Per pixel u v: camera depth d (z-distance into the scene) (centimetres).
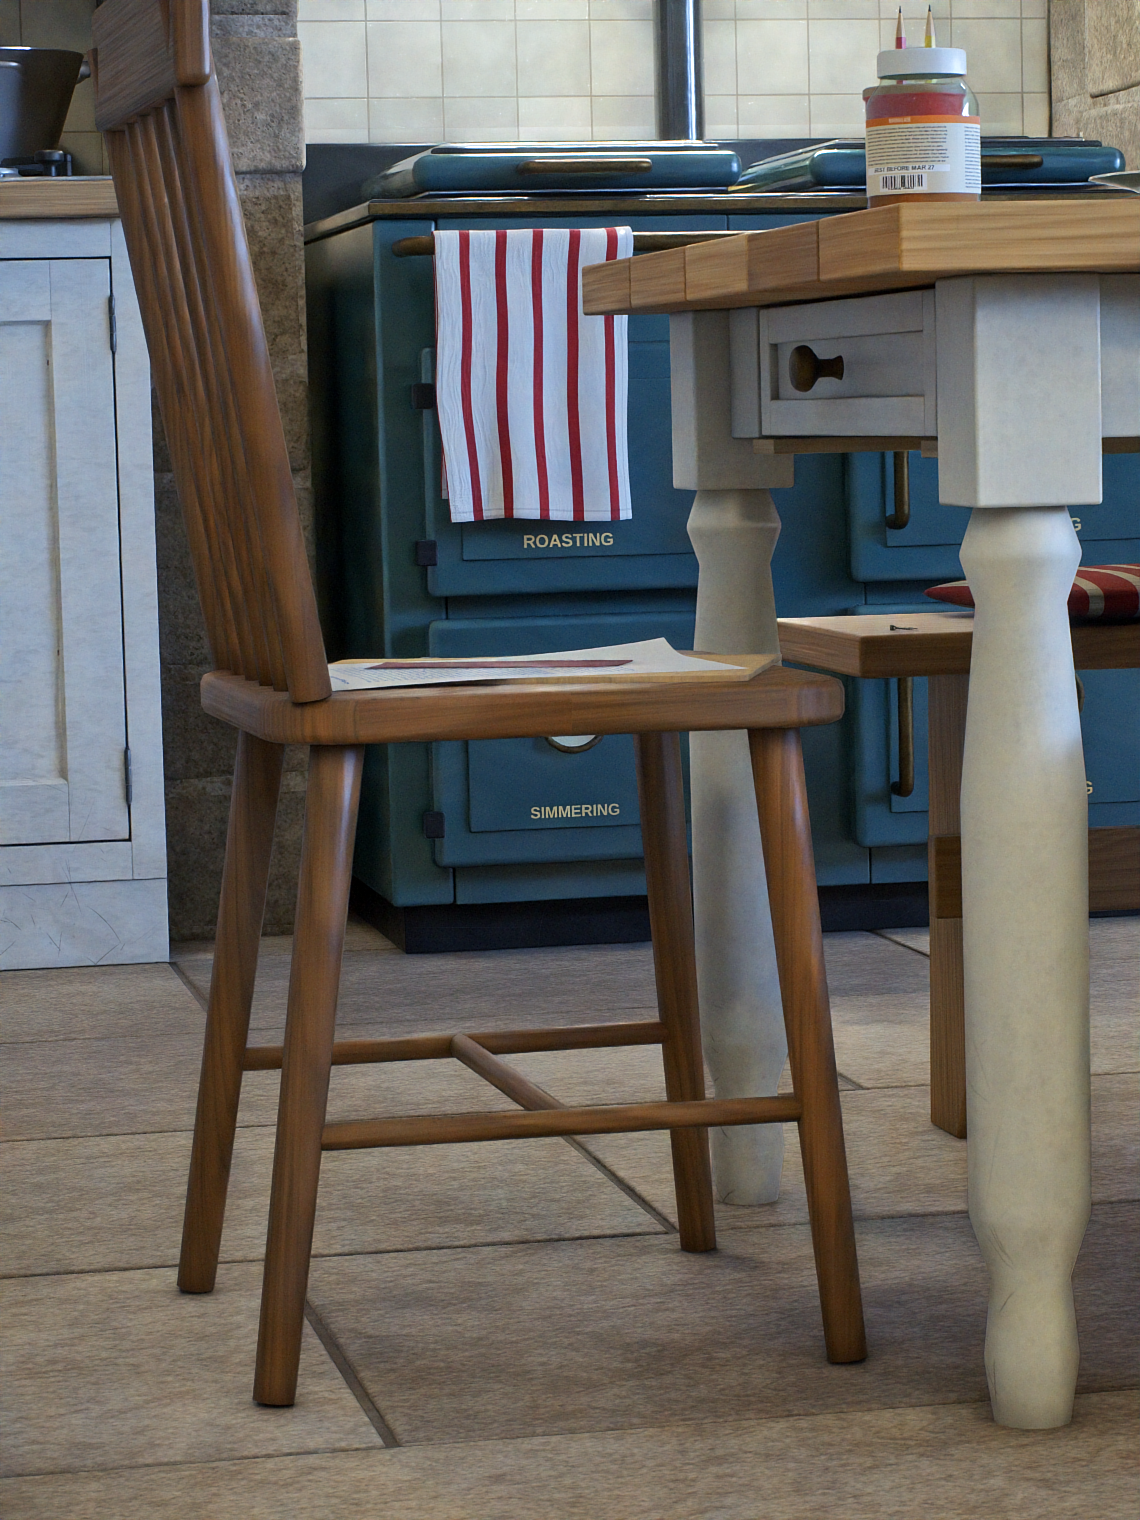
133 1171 332.6
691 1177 294.1
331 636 497.8
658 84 512.0
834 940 465.6
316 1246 300.7
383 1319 276.1
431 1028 406.2
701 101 512.2
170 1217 313.0
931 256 227.8
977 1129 241.0
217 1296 284.5
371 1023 411.8
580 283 447.2
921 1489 229.4
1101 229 229.7
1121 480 466.2
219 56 471.1
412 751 456.5
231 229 244.4
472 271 444.6
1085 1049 240.5
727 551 307.0
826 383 279.9
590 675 259.9
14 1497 232.5
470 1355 264.9
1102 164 473.9
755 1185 312.0
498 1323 274.0
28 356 452.1
